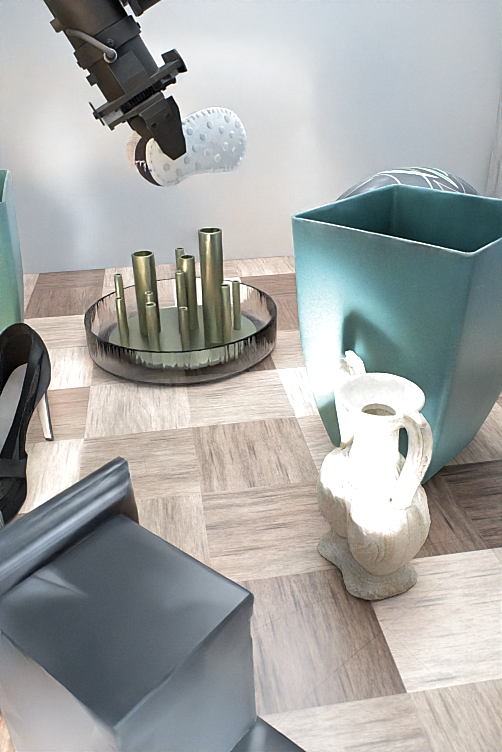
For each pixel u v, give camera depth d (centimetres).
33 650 29.4
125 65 56.8
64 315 117.2
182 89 125.3
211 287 97.9
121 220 134.9
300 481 73.8
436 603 58.1
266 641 54.9
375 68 128.7
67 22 56.8
